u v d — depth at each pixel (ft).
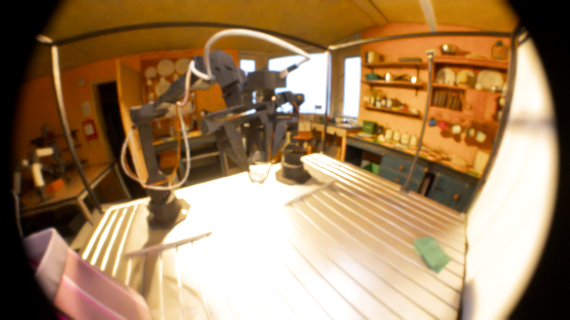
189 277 0.971
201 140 6.062
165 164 6.884
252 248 1.378
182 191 2.178
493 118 1.974
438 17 2.354
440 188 3.227
